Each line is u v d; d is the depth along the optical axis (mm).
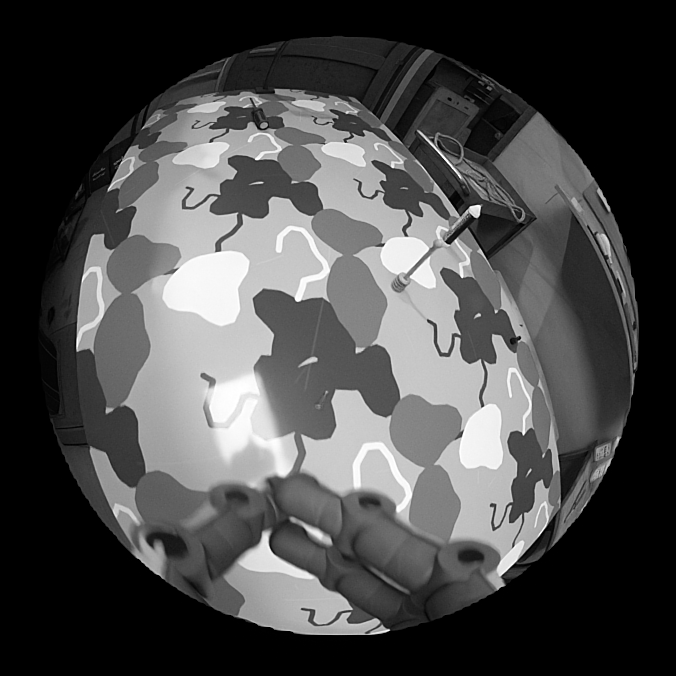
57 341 539
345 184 445
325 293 342
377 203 451
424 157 1556
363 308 352
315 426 278
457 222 415
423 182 547
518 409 386
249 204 359
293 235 361
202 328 275
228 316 290
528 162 702
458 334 394
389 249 411
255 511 64
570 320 749
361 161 499
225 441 242
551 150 556
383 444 293
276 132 461
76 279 864
